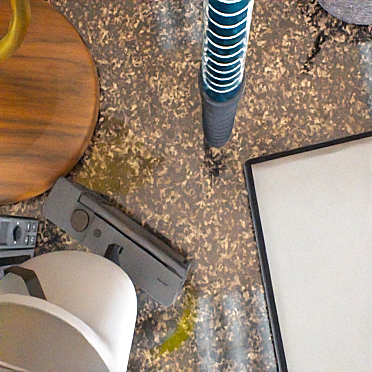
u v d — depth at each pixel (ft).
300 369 0.809
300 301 0.823
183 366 0.875
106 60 0.974
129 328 0.501
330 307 0.818
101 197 0.893
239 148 0.923
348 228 0.833
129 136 0.947
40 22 0.935
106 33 0.982
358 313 0.812
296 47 0.941
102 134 0.953
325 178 0.849
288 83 0.932
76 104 0.908
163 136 0.940
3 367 0.321
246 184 0.901
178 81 0.954
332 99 0.920
